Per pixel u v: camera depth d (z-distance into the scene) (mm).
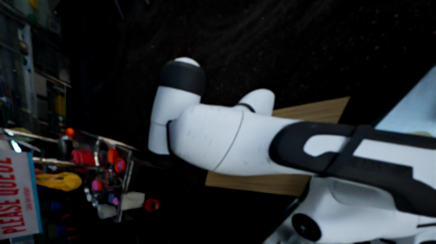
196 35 1394
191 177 1698
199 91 275
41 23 3085
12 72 3167
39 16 2778
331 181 257
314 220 272
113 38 2204
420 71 717
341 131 173
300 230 309
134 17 1864
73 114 3735
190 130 243
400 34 735
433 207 168
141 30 1824
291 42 988
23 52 2862
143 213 2444
